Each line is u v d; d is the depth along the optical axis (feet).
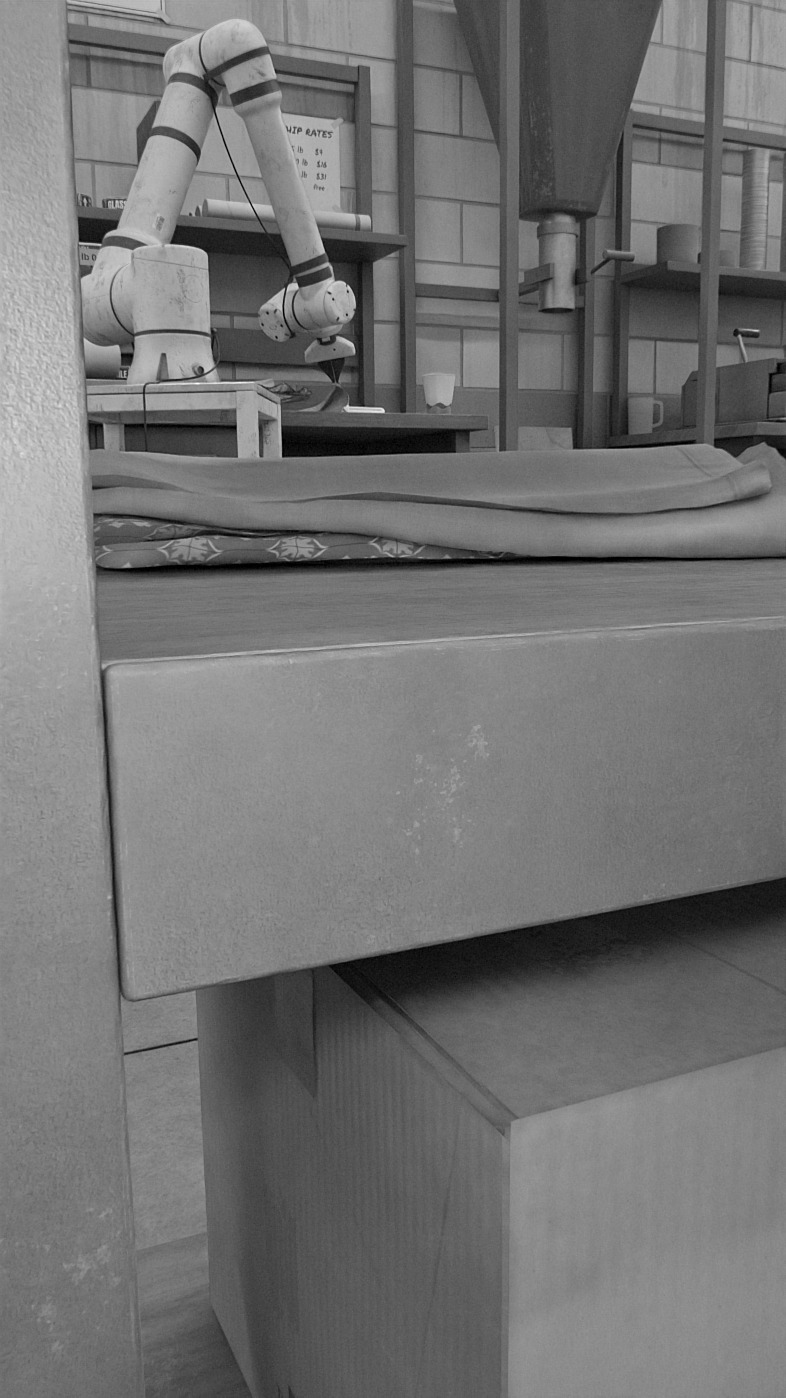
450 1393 1.230
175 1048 4.358
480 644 0.705
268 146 8.320
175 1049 4.350
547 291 11.475
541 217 11.425
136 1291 0.678
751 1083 1.193
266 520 1.439
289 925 0.678
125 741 0.620
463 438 10.154
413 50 11.953
